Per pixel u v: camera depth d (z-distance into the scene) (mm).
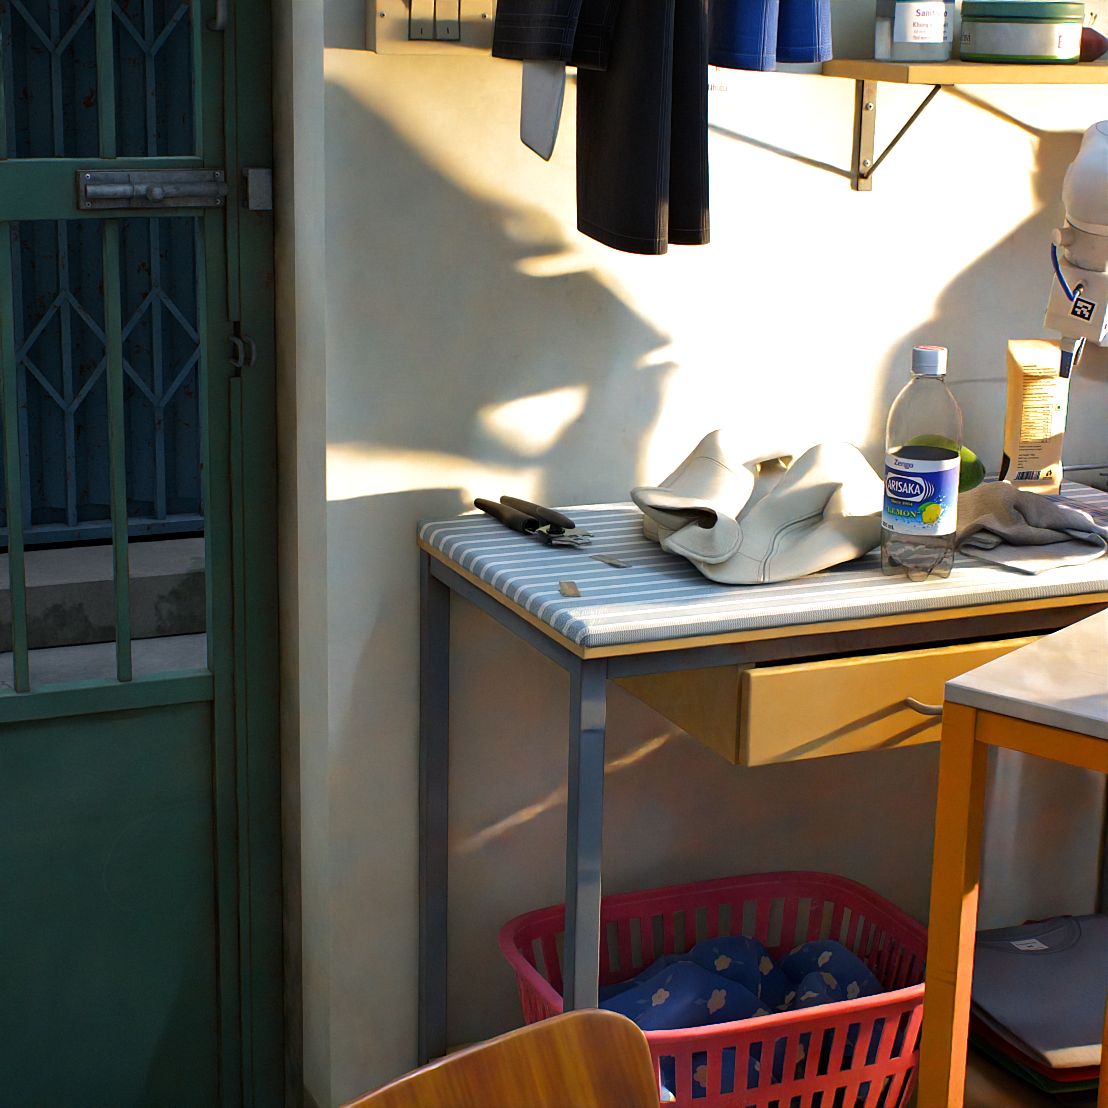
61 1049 2536
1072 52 2349
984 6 2337
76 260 4841
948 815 1832
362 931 2429
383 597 2343
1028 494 2236
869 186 2453
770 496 2175
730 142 2376
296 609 2428
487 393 2334
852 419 2521
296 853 2511
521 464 2370
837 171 2437
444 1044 2458
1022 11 2317
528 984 2306
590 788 1991
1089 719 1733
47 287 4822
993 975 2528
